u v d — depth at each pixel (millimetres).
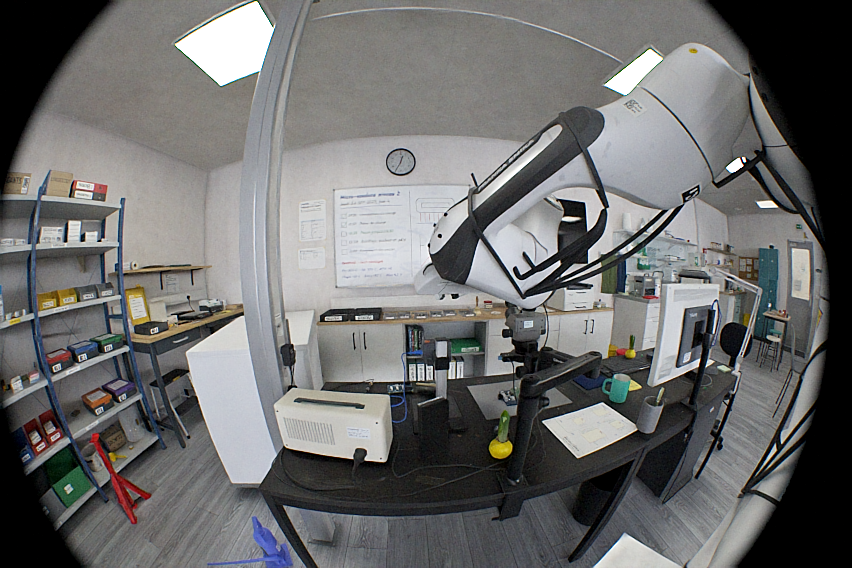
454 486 503
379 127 2127
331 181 2379
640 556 168
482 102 1674
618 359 1083
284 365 736
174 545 469
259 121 601
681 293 527
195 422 1623
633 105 108
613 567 182
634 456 472
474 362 2584
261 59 914
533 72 1180
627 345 2287
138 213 1349
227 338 1124
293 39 574
